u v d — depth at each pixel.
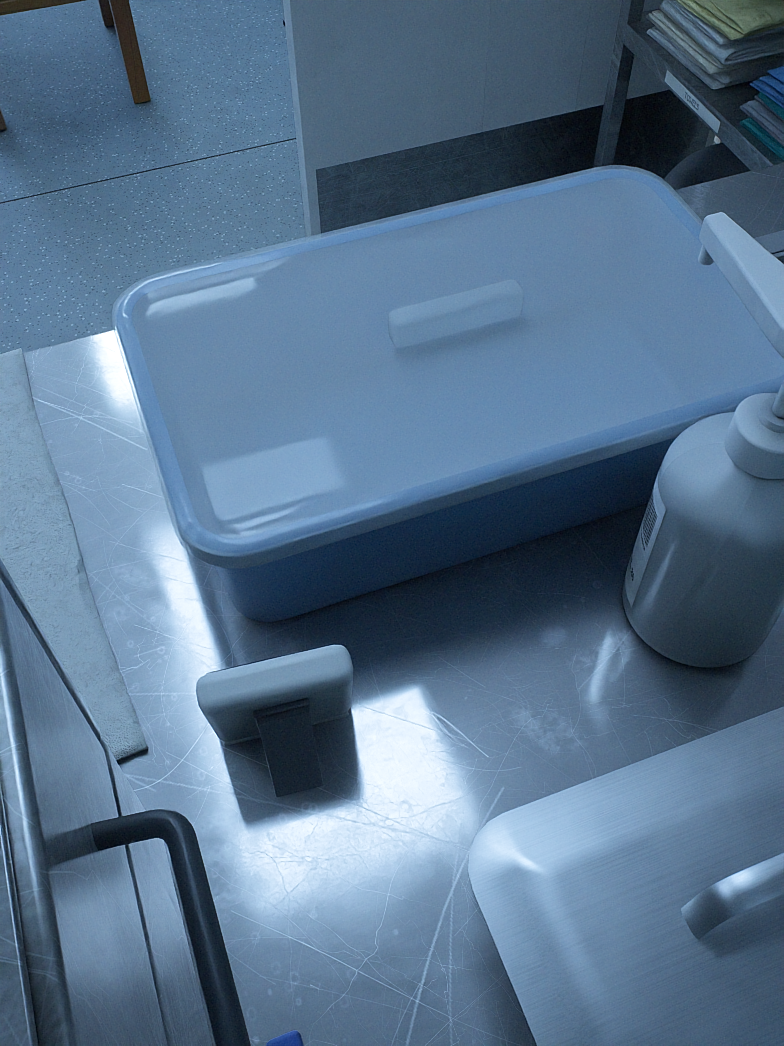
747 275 0.369
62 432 0.580
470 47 1.757
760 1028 0.341
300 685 0.401
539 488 0.481
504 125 1.910
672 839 0.380
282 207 2.208
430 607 0.506
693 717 0.469
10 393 0.593
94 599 0.511
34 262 2.102
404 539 0.474
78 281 2.064
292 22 1.608
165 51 2.612
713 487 0.404
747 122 1.455
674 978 0.350
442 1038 0.388
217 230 2.161
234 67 2.561
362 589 0.502
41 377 0.607
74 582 0.512
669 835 0.380
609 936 0.359
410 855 0.431
